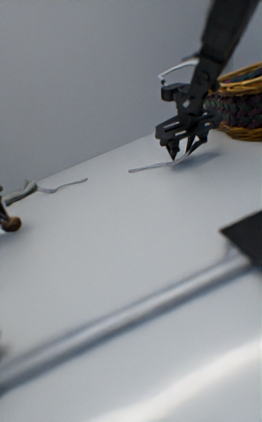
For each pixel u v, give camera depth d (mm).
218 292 187
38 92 654
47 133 725
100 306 218
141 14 627
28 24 570
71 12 581
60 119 714
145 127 817
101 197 461
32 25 573
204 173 392
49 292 262
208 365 146
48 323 222
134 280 232
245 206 273
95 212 408
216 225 262
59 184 664
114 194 450
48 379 175
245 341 150
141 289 219
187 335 166
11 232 467
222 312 172
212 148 484
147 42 668
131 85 721
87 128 756
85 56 640
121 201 410
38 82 641
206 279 182
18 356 182
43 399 164
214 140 525
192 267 220
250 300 172
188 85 329
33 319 234
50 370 180
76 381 166
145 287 219
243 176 336
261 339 149
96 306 220
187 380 143
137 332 182
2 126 675
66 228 393
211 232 254
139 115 785
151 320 187
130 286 227
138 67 698
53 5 565
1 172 750
